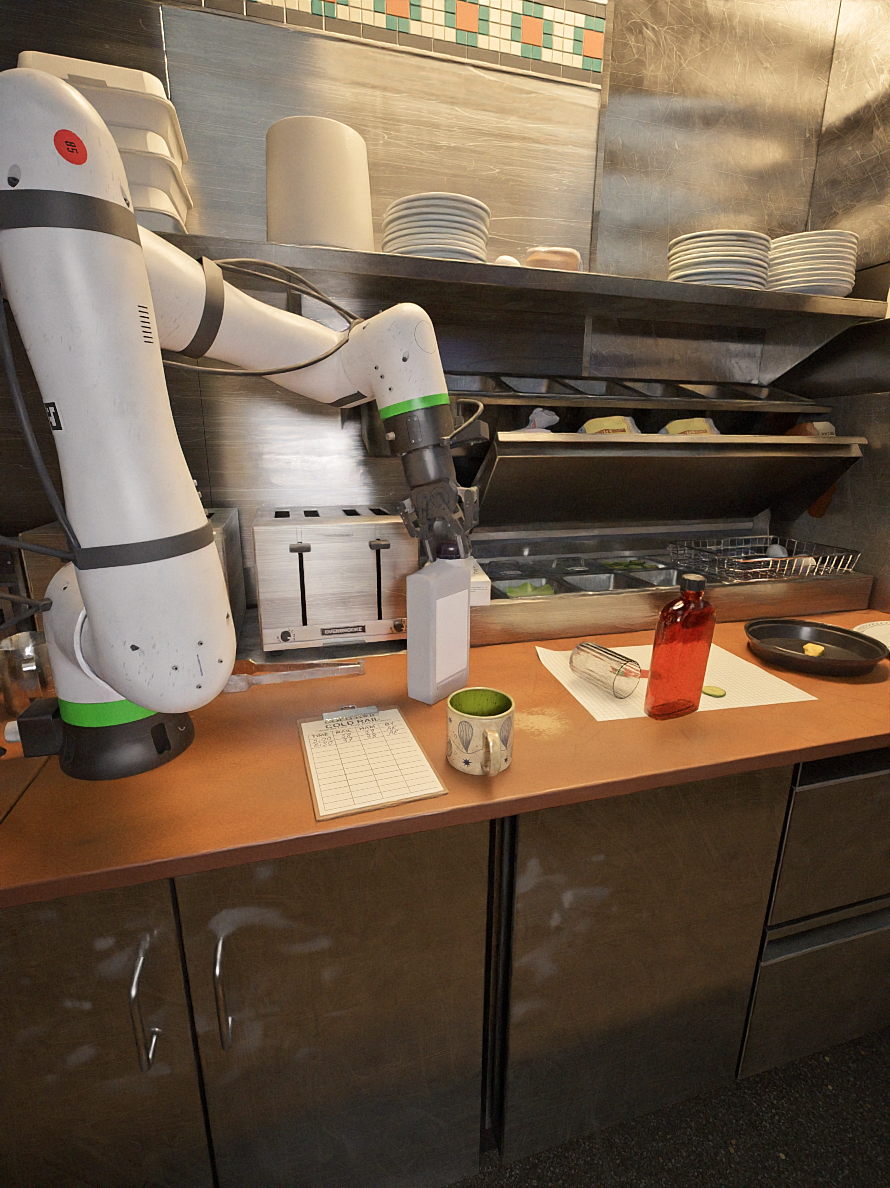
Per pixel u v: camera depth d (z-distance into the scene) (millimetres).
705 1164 1003
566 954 757
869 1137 1044
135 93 840
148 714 671
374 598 1039
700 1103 1096
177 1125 652
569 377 1381
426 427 765
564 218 1320
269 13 1074
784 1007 930
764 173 1425
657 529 1547
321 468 1313
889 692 901
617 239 1366
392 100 1166
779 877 840
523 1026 770
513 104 1229
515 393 1173
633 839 736
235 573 1087
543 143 1266
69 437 448
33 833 565
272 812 600
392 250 1046
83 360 428
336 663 955
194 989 612
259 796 627
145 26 1031
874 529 1340
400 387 750
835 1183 978
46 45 1001
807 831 828
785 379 1551
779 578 1257
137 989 557
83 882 516
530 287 1035
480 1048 757
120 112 850
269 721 795
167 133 893
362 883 637
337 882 628
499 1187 970
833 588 1312
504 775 669
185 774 667
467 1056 754
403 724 778
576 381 1355
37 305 411
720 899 815
